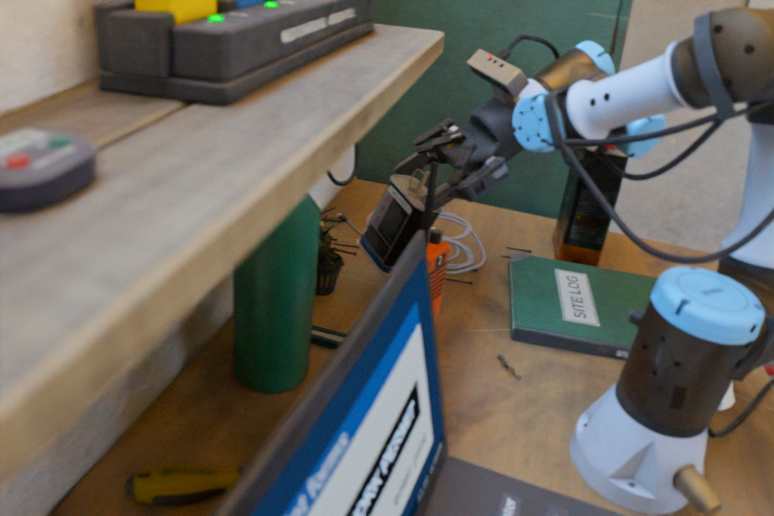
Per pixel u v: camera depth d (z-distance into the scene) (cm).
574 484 50.1
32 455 15.2
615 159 76.0
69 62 41.2
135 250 20.8
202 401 62.2
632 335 66.7
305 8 44.2
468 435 56.7
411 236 72.0
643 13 161.1
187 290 21.4
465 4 95.9
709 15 39.1
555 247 89.4
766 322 42.0
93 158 25.5
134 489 48.6
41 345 16.1
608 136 59.0
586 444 50.6
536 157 100.5
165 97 37.8
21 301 18.0
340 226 97.9
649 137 45.7
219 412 60.8
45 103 37.8
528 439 55.6
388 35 61.4
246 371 62.7
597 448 49.2
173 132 32.1
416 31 64.8
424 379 45.1
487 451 54.6
